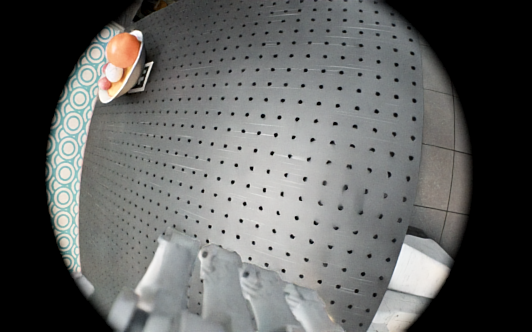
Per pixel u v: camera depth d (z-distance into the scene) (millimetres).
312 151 244
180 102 338
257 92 279
